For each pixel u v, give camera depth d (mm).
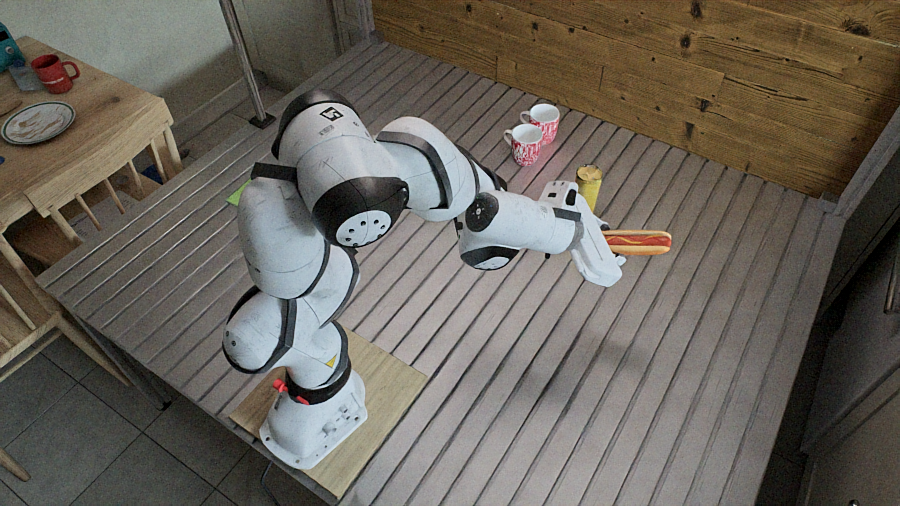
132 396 2036
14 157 1706
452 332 1362
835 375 1769
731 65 1514
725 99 1582
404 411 1241
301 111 756
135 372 1832
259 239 761
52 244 1881
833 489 1448
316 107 754
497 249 1024
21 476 1830
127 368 1784
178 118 2838
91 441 1936
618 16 1598
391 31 2104
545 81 1872
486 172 1073
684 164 1716
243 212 751
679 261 1486
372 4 2071
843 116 1443
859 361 1616
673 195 1635
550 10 1700
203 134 2932
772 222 1583
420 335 1358
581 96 1833
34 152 1718
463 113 1884
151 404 2016
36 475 1867
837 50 1357
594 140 1787
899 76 1322
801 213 1602
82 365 2115
